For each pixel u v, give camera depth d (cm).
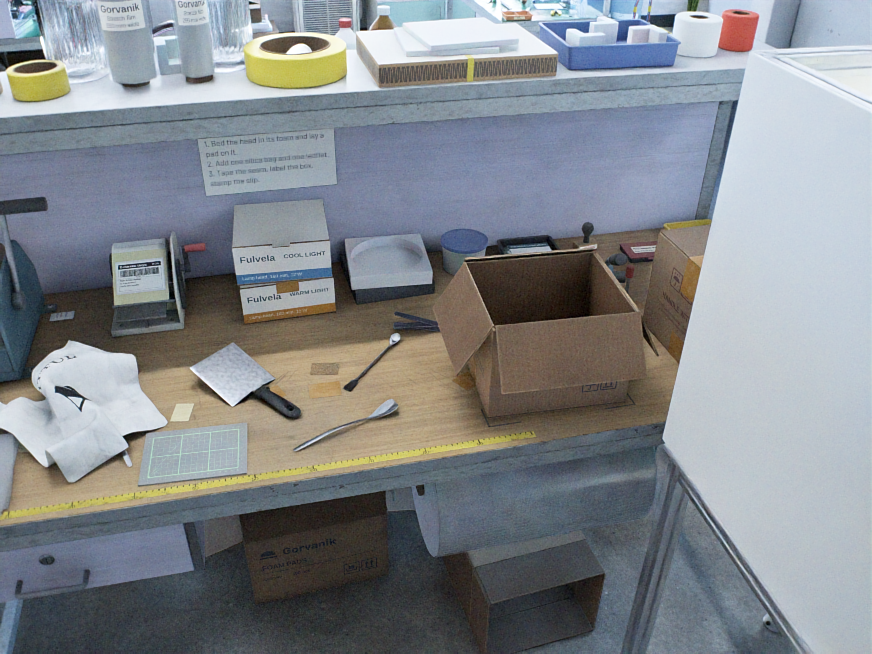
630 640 166.5
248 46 153.9
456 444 141.9
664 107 193.6
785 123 95.1
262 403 150.9
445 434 144.1
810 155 91.6
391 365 161.2
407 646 197.6
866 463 88.8
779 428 103.9
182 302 171.5
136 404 149.5
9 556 129.5
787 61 97.0
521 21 421.5
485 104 156.1
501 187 195.4
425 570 217.1
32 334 165.7
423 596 210.0
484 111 156.8
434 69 151.1
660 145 199.3
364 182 186.2
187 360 161.9
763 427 107.4
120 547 134.1
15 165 165.3
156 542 135.4
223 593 210.0
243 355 159.2
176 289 166.5
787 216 97.0
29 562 131.2
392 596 209.9
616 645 198.2
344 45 154.9
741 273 108.0
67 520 127.3
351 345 166.8
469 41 152.8
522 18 422.7
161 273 168.9
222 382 153.2
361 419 146.0
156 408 148.9
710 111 197.2
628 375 139.7
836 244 89.3
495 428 145.6
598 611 206.5
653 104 164.6
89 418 137.2
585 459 172.5
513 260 157.4
